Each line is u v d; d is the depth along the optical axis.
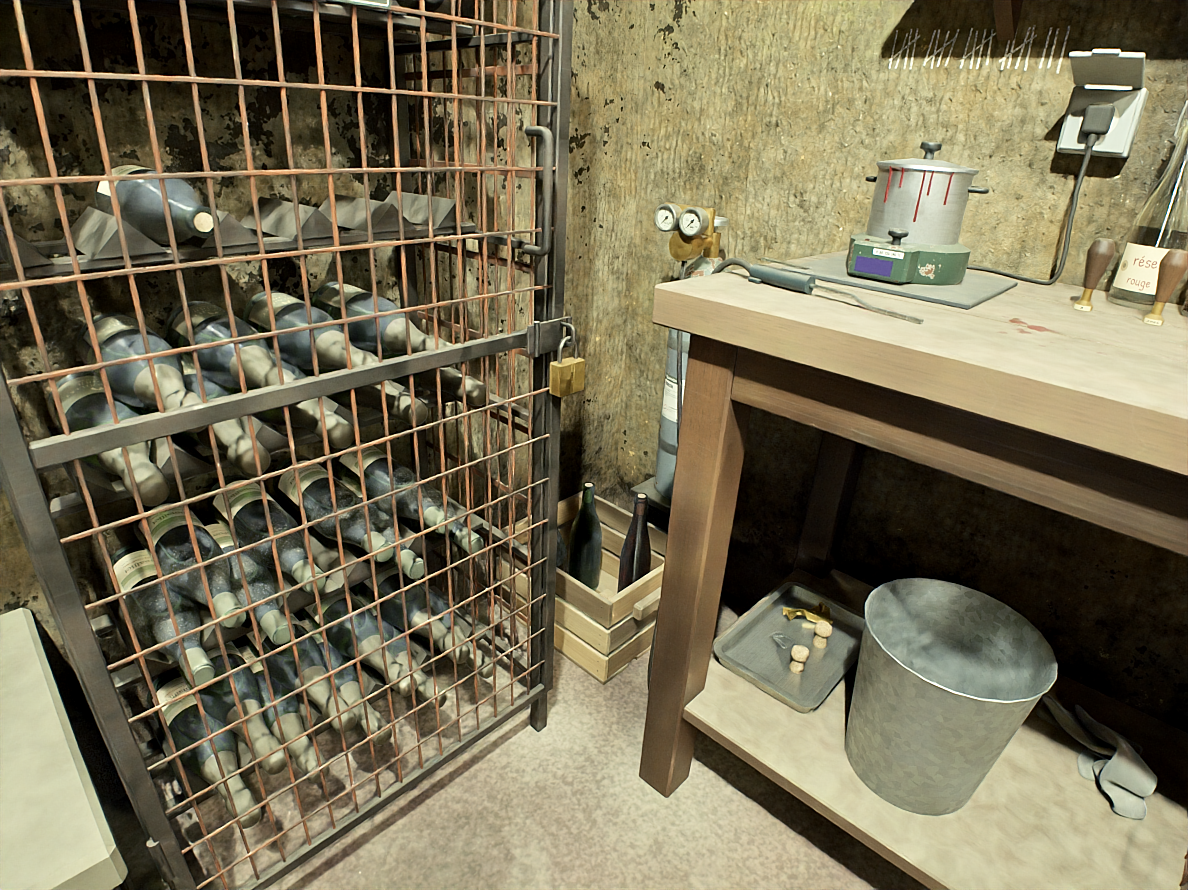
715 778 1.199
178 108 0.845
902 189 0.855
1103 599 1.107
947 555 1.285
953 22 1.022
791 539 1.535
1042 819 0.888
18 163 0.743
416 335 0.893
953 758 0.825
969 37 1.013
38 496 0.532
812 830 1.108
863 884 1.023
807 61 1.202
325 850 1.036
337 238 0.656
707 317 0.776
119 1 0.683
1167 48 0.849
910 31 1.069
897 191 0.861
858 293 0.834
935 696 0.793
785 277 0.820
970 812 0.899
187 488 1.022
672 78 1.404
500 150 1.244
